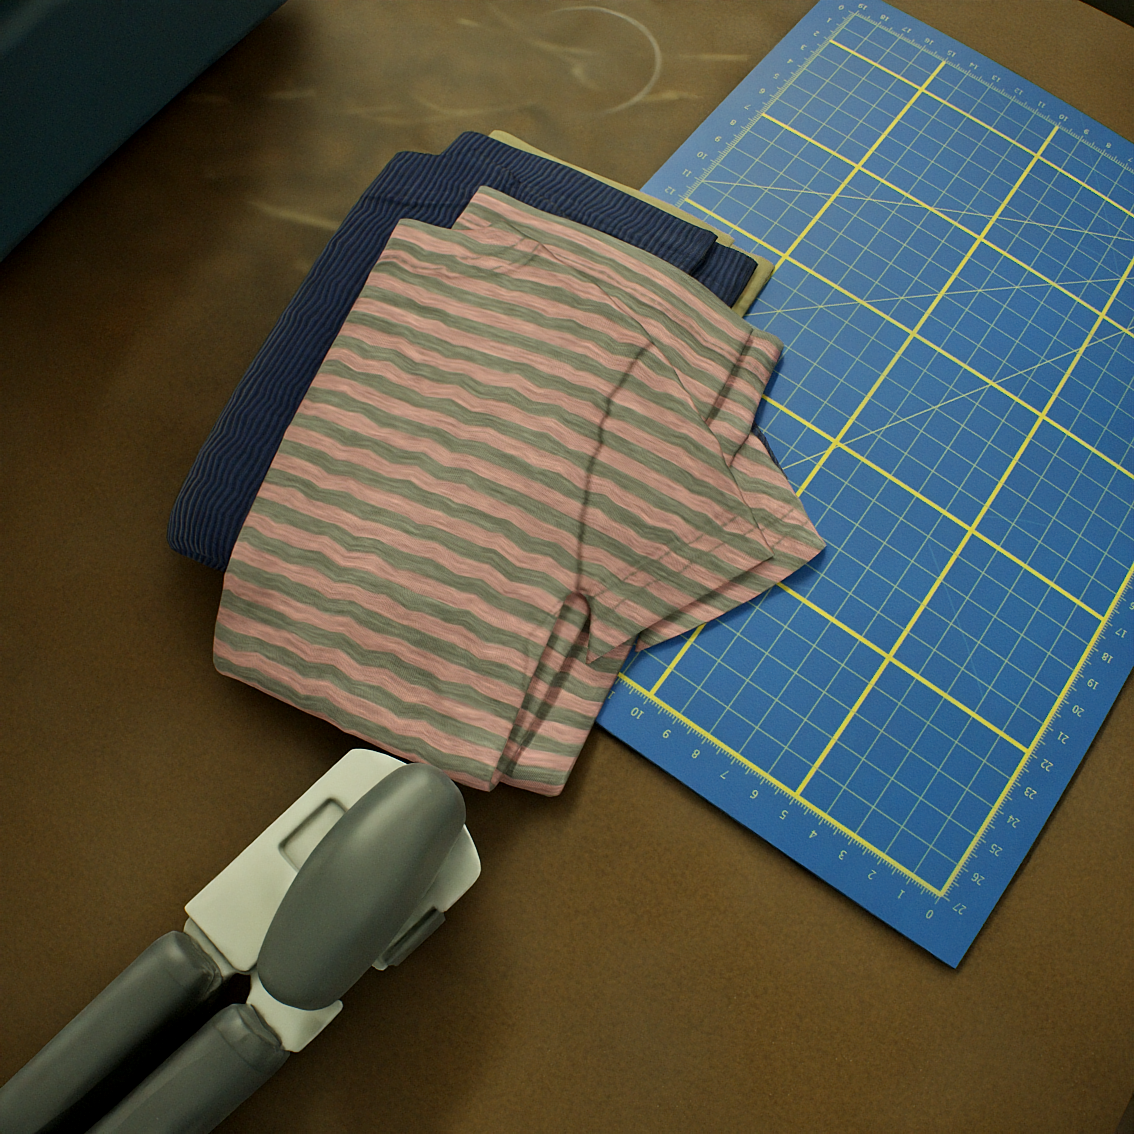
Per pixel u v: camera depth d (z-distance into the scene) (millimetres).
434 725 351
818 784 362
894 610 381
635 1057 339
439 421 371
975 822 357
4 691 378
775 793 362
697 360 389
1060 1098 331
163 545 394
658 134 449
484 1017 343
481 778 346
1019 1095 332
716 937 350
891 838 356
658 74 460
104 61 399
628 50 465
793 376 409
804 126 447
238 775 368
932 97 453
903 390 407
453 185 415
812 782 363
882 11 470
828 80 455
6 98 371
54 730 373
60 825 363
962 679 373
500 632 358
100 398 414
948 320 417
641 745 367
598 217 412
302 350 389
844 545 388
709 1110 333
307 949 292
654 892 355
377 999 345
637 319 386
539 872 358
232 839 361
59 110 396
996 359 411
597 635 367
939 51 462
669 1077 337
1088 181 439
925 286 422
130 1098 308
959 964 346
